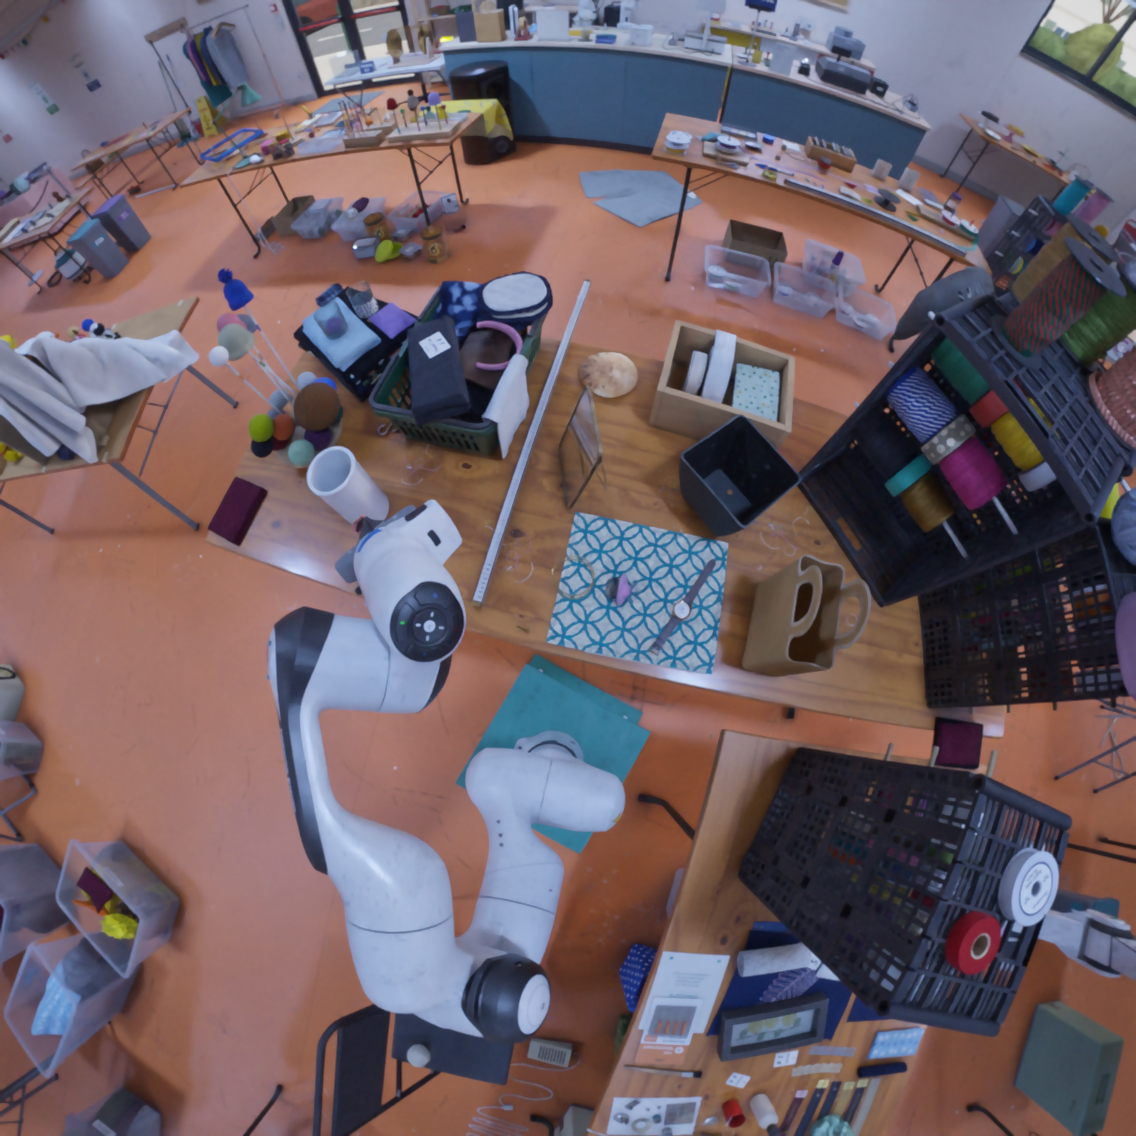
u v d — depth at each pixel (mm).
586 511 981
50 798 1359
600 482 1003
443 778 1491
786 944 664
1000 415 477
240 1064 1003
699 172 2720
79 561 1798
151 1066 933
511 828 556
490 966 339
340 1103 537
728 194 2608
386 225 2362
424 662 377
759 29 2461
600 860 1386
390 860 330
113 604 1713
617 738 986
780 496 805
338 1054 581
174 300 2486
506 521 953
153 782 1438
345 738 1535
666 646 882
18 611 1702
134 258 2859
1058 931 759
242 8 2493
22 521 1914
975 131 2277
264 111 4073
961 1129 762
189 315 1325
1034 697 571
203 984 1131
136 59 2946
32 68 2609
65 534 1861
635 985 1055
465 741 1534
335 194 2777
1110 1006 834
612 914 1315
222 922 1248
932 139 2842
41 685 1559
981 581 688
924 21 1882
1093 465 384
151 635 1661
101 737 1489
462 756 1517
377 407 890
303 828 314
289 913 1289
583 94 2405
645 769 1490
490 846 561
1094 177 2171
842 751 799
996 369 425
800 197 2650
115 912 1076
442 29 3112
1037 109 2003
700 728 1529
